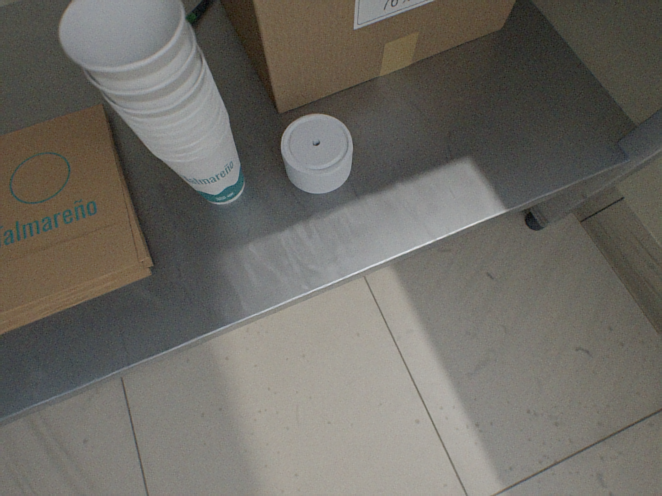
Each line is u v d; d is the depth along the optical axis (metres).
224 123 0.302
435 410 0.547
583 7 0.496
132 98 0.231
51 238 0.382
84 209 0.393
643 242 0.542
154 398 0.558
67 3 0.514
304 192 0.412
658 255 0.528
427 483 0.517
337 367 0.569
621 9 0.454
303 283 0.378
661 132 0.378
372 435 0.537
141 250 0.377
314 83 0.424
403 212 0.403
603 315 0.588
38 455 0.535
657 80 0.446
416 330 0.585
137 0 0.241
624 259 0.584
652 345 0.572
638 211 0.534
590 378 0.558
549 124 0.437
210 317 0.368
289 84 0.408
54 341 0.363
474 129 0.436
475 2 0.419
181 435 0.541
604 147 0.425
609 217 0.581
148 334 0.364
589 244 0.627
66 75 0.472
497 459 0.525
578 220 0.642
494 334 0.581
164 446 0.537
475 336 0.581
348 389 0.558
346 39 0.386
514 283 0.607
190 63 0.236
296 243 0.393
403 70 0.466
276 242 0.393
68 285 0.362
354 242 0.392
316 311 0.597
